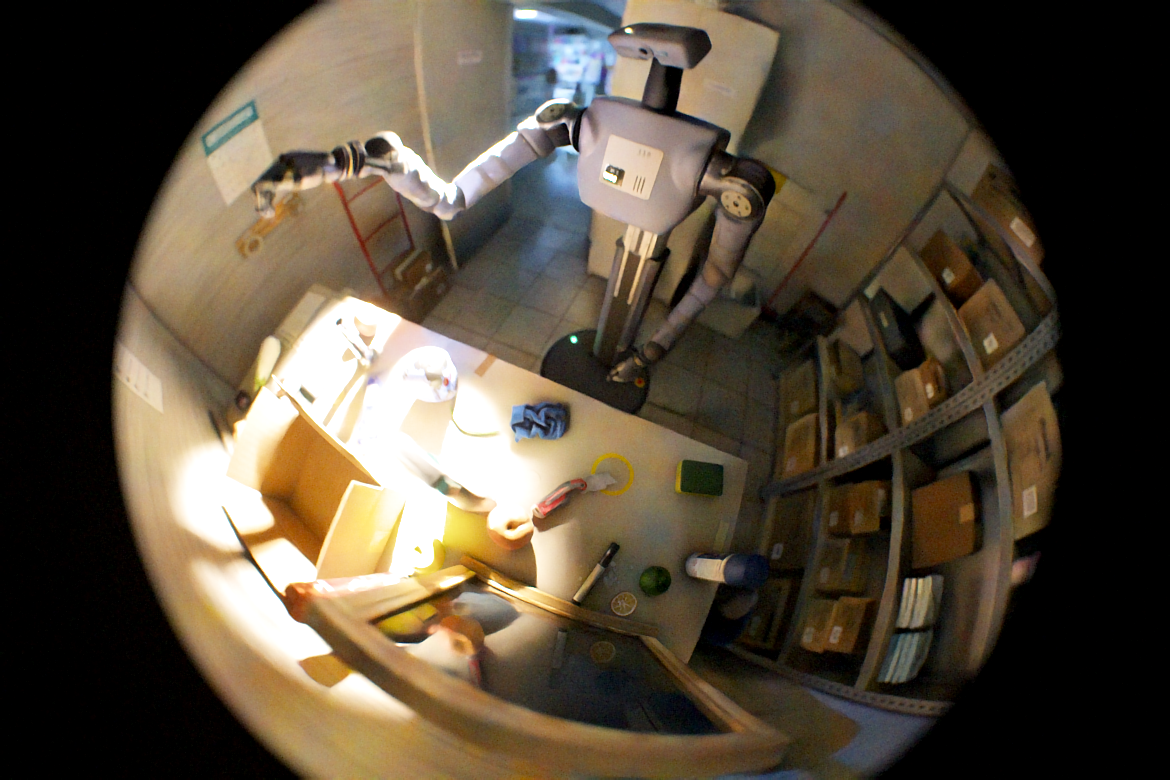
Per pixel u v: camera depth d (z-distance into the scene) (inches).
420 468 10.27
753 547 52.51
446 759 4.39
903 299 39.43
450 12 15.73
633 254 33.54
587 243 88.97
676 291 83.30
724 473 22.73
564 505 20.34
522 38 57.47
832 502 36.53
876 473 36.59
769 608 38.28
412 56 25.48
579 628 15.73
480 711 3.57
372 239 54.25
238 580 5.09
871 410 38.04
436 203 19.16
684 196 18.69
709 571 15.59
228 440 14.35
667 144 15.73
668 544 19.76
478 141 54.42
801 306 75.82
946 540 12.78
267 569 7.64
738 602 39.82
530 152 19.98
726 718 5.00
